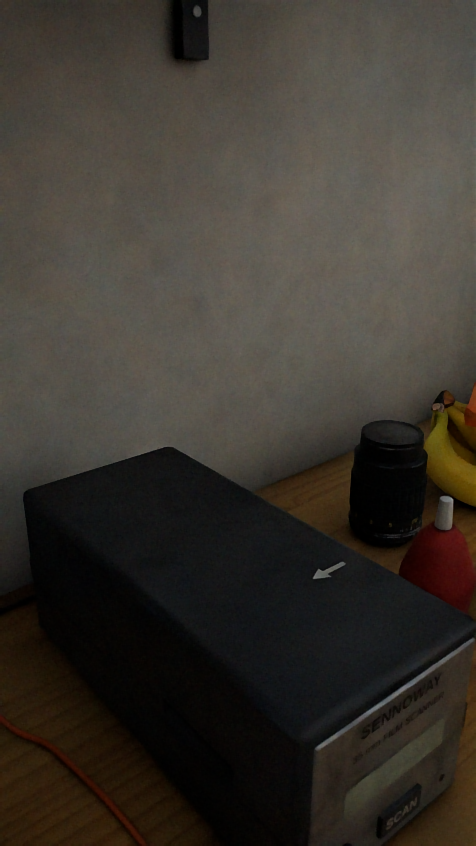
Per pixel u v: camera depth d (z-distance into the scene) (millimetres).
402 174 734
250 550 405
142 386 596
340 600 363
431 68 717
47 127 482
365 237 725
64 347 538
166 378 610
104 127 508
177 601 362
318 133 643
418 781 355
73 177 504
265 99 594
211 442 666
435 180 773
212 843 365
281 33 585
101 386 569
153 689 384
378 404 823
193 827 374
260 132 600
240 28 558
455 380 918
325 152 655
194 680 341
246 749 318
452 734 364
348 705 299
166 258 575
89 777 397
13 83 460
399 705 319
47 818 378
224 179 590
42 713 446
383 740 319
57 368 539
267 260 647
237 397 672
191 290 600
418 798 354
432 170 765
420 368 858
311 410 748
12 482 542
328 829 311
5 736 429
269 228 637
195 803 374
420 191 761
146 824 375
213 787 353
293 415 731
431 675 330
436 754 359
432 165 762
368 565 391
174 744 377
